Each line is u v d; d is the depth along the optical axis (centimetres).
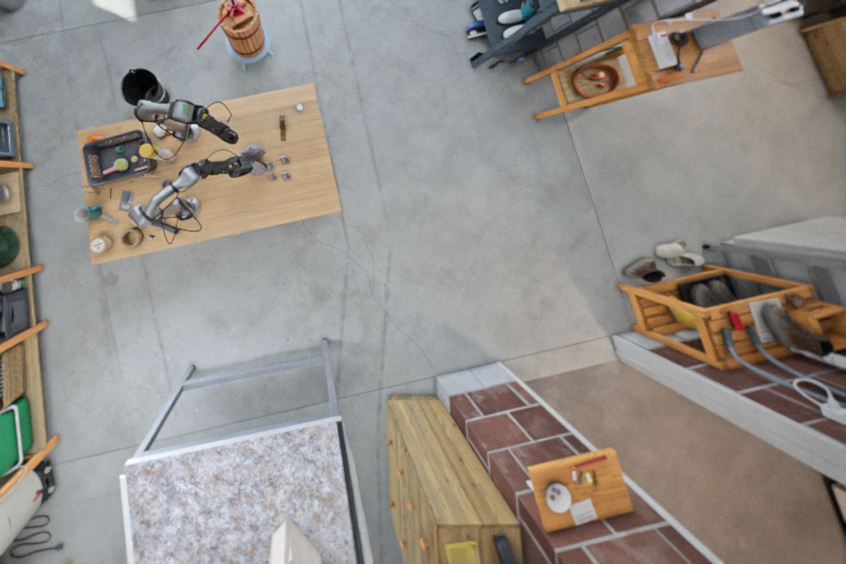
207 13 241.9
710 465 200.4
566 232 219.6
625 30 172.9
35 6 242.9
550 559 111.4
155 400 206.1
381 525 196.4
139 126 150.8
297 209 145.4
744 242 205.8
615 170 225.3
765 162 225.8
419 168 225.8
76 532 196.2
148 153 124.9
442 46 237.9
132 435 203.4
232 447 134.6
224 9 188.8
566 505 113.6
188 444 139.8
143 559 129.2
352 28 240.0
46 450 193.1
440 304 213.5
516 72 235.1
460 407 178.4
